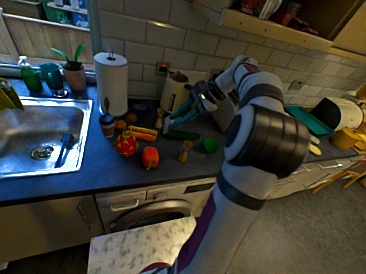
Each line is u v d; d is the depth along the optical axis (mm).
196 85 366
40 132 880
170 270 269
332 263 1485
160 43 849
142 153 687
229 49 977
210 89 399
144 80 973
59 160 771
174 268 238
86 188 575
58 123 899
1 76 891
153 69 939
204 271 189
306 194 2015
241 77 262
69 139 854
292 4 761
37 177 562
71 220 754
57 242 906
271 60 1119
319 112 1488
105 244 523
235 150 158
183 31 837
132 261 508
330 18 727
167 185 733
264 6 599
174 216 1090
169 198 855
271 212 1714
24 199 511
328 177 1712
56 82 891
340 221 1844
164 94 913
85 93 960
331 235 1688
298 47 1102
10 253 839
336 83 1508
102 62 682
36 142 837
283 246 1489
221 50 968
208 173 752
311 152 1070
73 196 575
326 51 755
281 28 613
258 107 156
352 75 1485
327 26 738
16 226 657
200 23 831
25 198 511
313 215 1815
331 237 1672
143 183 645
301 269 1386
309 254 1493
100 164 654
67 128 927
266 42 1010
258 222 1599
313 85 1442
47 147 839
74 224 795
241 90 238
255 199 160
